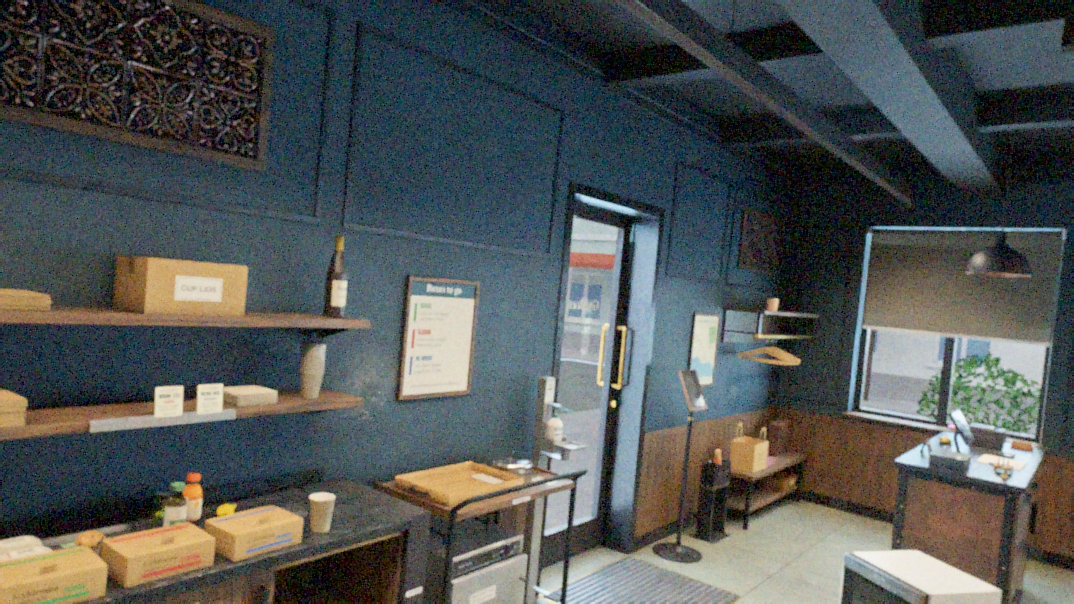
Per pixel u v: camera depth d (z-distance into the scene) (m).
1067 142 5.051
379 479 3.026
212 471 2.446
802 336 6.293
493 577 2.914
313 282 2.687
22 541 1.874
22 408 1.803
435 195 3.129
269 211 2.515
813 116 3.546
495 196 3.433
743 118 5.126
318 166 2.656
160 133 2.210
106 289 2.138
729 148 5.410
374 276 2.908
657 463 4.985
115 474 2.206
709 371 5.508
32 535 2.037
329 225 2.719
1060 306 5.436
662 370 4.926
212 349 2.406
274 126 2.508
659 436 4.964
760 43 3.476
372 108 2.826
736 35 3.554
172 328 2.297
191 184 2.303
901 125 3.872
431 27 3.027
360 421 2.919
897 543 4.011
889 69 3.029
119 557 1.797
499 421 3.609
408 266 3.044
